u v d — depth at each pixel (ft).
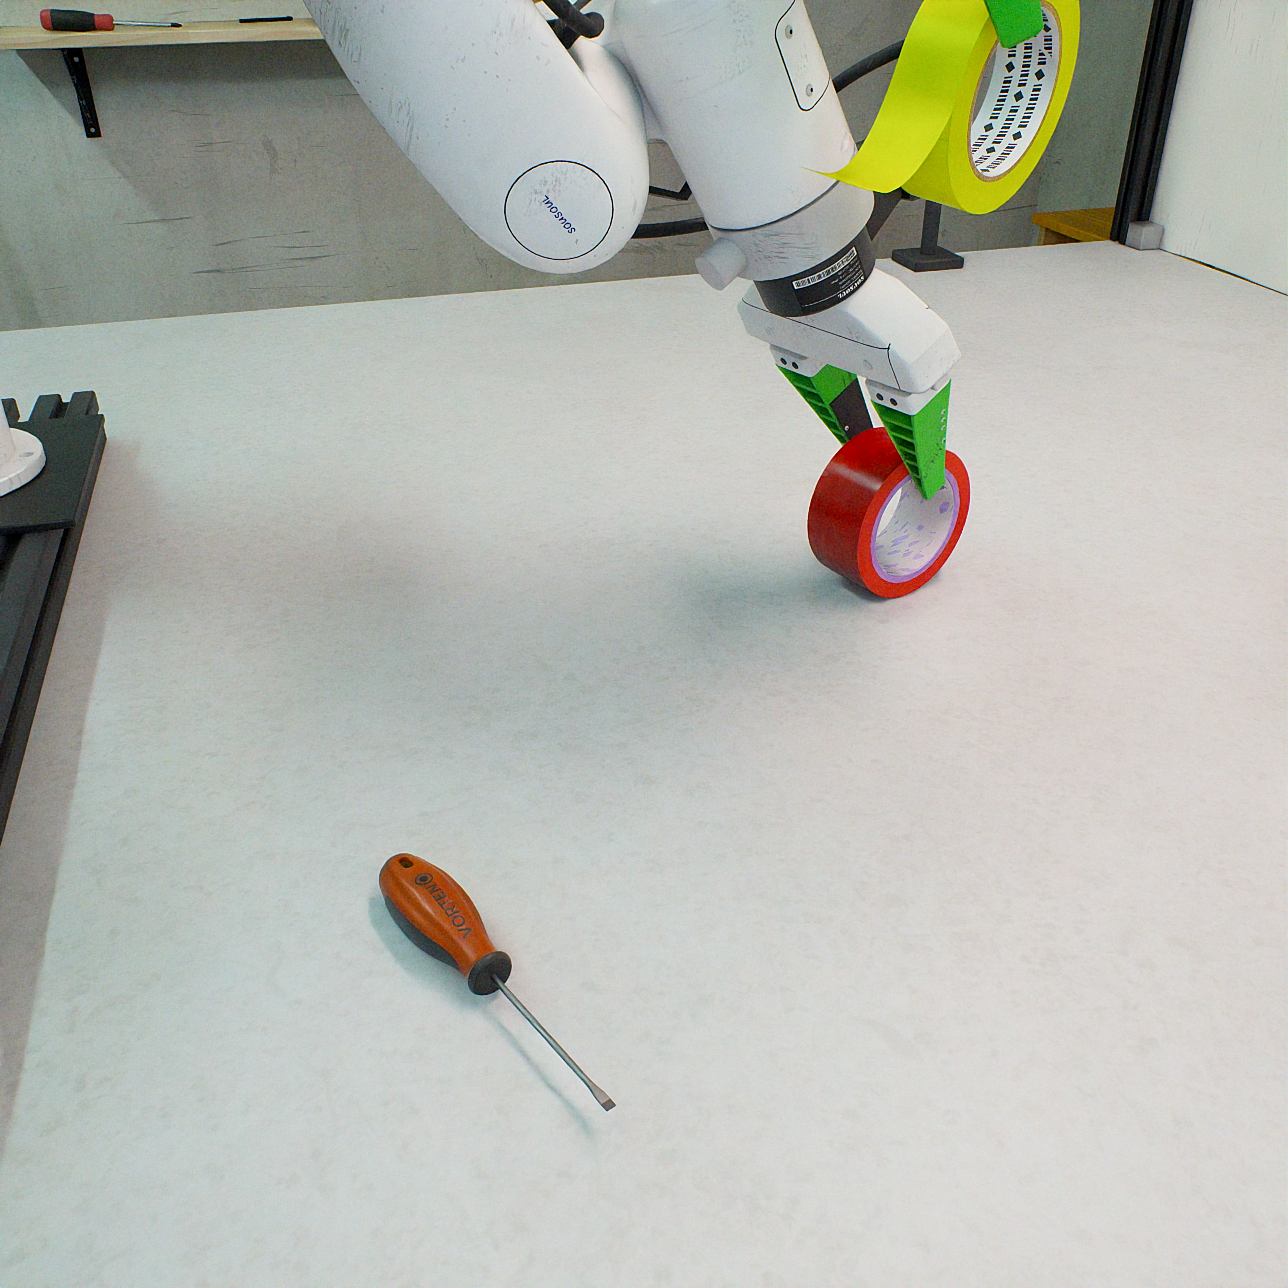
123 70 6.608
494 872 1.656
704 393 3.294
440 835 1.724
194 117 6.816
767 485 2.763
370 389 3.346
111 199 6.904
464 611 2.277
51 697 2.038
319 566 2.440
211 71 6.727
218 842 1.715
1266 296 4.061
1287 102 3.970
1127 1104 1.326
